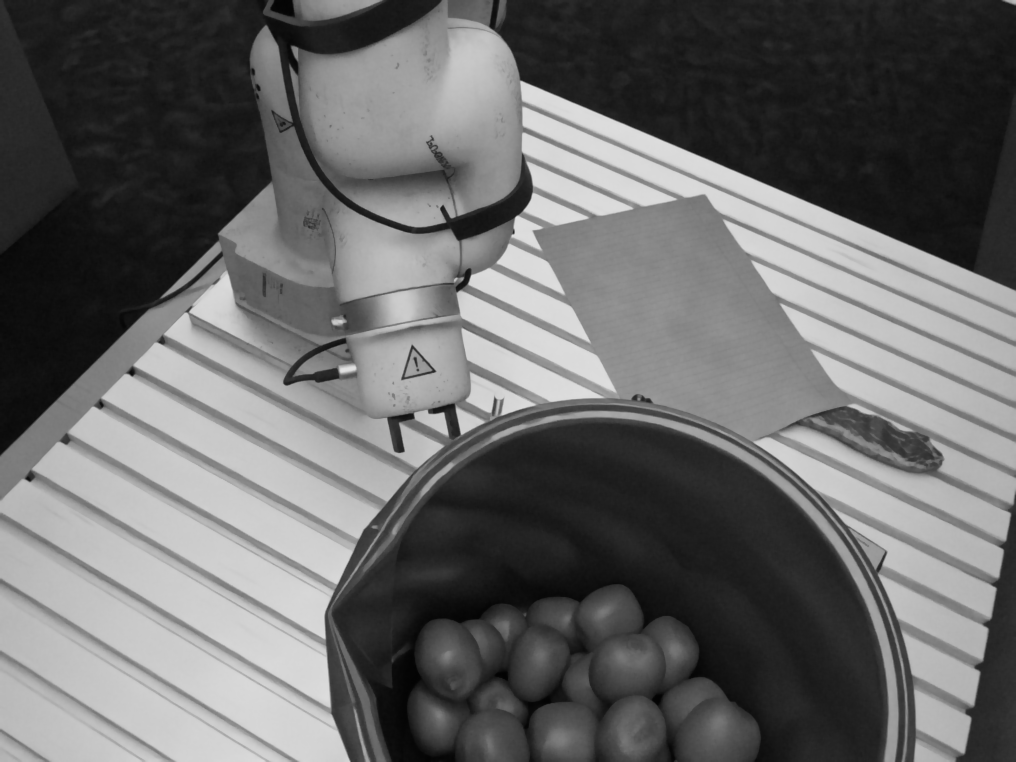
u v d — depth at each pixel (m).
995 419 0.835
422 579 0.503
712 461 0.480
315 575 0.682
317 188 0.661
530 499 0.530
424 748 0.539
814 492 0.457
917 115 2.556
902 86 2.627
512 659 0.585
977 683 0.688
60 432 0.728
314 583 0.689
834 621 0.454
